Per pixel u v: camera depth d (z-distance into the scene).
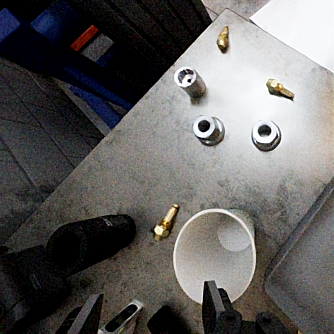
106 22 0.516
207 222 0.269
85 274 0.321
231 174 0.332
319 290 0.273
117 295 0.307
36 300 0.278
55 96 1.375
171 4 0.581
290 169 0.322
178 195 0.335
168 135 0.365
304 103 0.348
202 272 0.233
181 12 0.610
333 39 0.562
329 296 0.270
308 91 0.353
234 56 0.391
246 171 0.330
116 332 0.254
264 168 0.328
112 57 1.483
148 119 0.379
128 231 0.314
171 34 0.622
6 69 1.213
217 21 0.418
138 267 0.313
